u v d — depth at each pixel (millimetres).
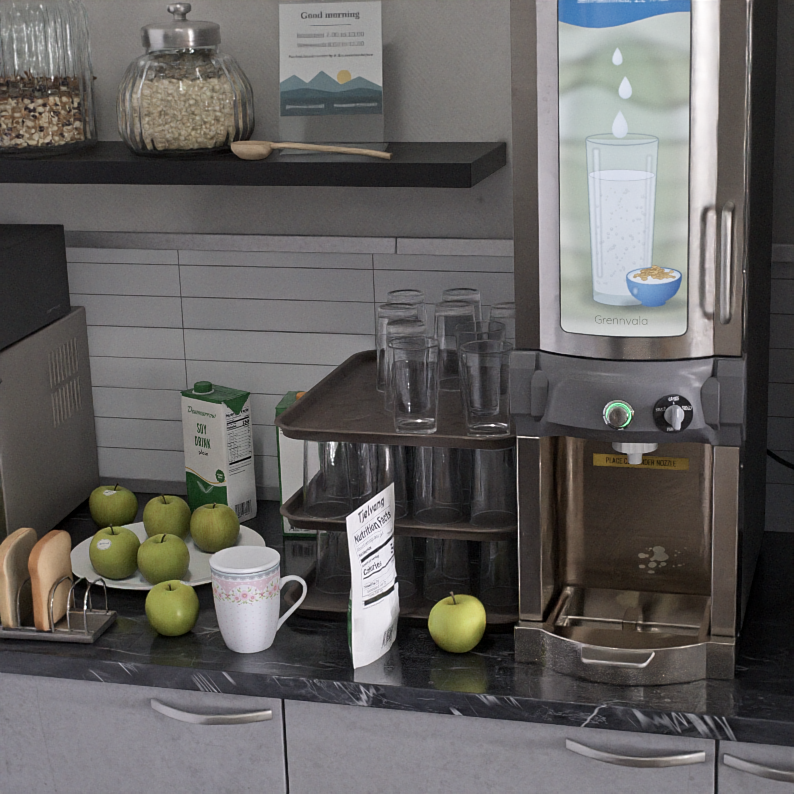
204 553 2425
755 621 2151
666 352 1904
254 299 2579
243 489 2556
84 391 2631
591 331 1914
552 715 1959
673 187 1854
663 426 1908
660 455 2091
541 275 1940
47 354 2492
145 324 2639
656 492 2104
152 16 2513
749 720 1896
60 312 2535
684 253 1874
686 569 2120
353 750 2055
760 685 1974
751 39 1865
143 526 2505
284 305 2568
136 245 2603
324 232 2530
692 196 1861
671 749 1944
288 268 2551
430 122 2443
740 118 1841
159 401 2667
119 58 2544
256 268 2565
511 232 2454
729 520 1962
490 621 2131
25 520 2431
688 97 1830
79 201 2623
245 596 2073
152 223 2600
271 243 2544
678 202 1859
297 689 2040
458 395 2302
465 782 2026
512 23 1880
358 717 2041
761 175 2088
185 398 2547
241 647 2102
